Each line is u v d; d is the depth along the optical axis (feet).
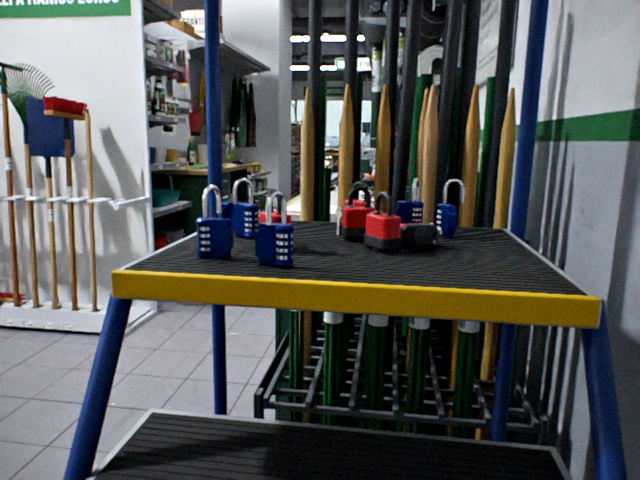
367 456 1.807
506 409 2.917
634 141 2.544
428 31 9.471
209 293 1.726
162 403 7.188
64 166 10.445
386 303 1.642
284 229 1.805
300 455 1.807
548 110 3.958
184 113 16.309
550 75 3.947
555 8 3.897
